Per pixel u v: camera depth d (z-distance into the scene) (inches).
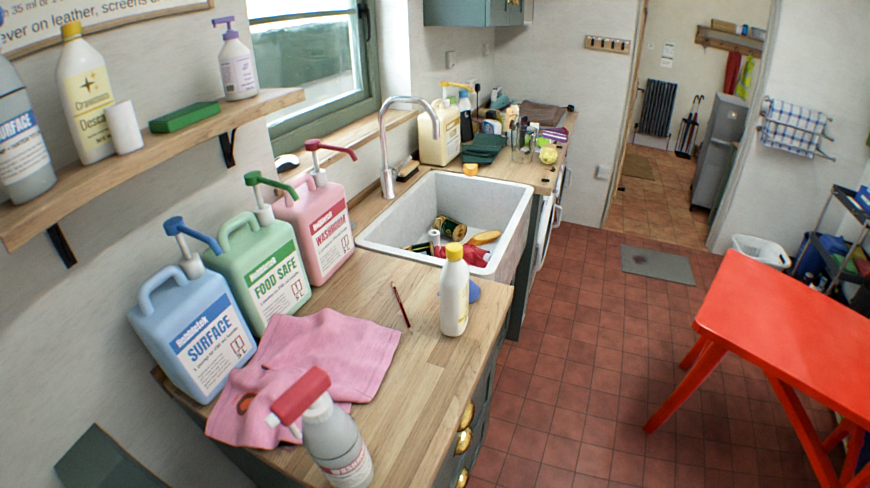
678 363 69.57
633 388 65.64
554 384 67.82
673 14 144.46
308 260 34.85
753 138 80.57
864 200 57.01
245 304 28.07
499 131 73.12
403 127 60.44
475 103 91.83
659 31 151.90
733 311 43.20
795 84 68.04
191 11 22.46
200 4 22.59
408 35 54.49
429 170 61.64
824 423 50.71
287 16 39.26
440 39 65.20
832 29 55.70
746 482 45.86
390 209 50.65
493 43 95.27
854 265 59.23
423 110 65.81
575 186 110.30
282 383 25.71
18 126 10.79
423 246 52.71
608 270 96.63
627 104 91.30
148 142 18.13
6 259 13.63
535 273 93.12
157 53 21.13
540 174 60.24
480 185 58.88
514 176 59.47
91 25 15.34
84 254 19.29
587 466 53.51
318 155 44.39
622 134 96.24
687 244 106.52
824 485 33.62
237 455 28.71
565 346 75.62
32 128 11.75
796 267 77.94
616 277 94.09
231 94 25.08
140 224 23.49
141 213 23.41
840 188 63.43
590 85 92.62
